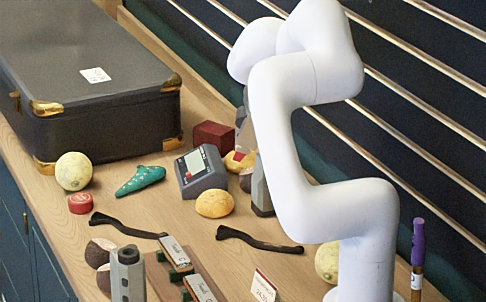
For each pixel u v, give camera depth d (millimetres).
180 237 1965
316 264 1782
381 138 1767
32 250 2284
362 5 1750
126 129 2235
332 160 1952
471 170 1536
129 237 1976
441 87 1572
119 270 1687
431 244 1675
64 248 1954
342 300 1586
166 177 2183
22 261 2438
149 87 2221
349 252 1543
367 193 1504
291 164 1500
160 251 1864
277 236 1948
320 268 1772
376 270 1537
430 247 1716
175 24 2641
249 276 1835
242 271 1850
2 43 2500
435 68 1579
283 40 1669
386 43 1699
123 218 2041
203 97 2495
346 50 1567
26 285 2443
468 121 1522
